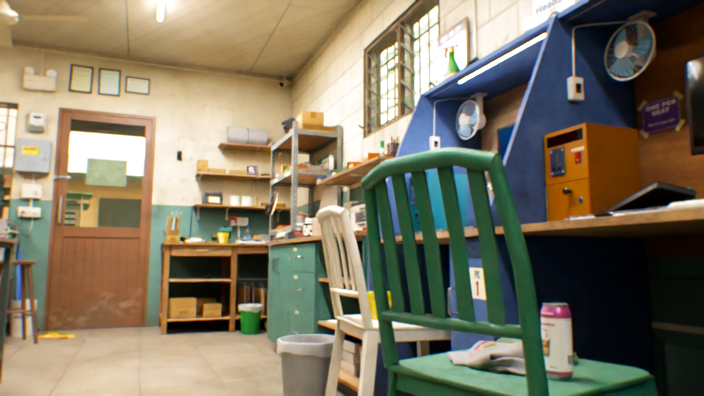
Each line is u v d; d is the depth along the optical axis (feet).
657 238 5.362
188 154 17.890
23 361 11.045
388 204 3.365
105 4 14.006
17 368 10.338
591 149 4.654
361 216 9.016
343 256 5.937
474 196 2.830
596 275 5.225
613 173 4.720
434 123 7.946
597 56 5.565
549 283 4.999
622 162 4.776
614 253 5.346
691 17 5.141
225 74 18.639
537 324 2.653
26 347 12.814
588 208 4.584
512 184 4.967
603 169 4.680
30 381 9.237
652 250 5.407
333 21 14.935
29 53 16.445
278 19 14.833
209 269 17.726
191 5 14.036
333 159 14.206
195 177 17.891
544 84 5.251
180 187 17.673
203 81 18.353
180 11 14.377
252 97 18.941
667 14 5.311
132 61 17.525
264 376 9.681
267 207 15.424
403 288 7.479
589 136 4.662
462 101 8.214
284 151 16.255
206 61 17.985
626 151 4.810
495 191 2.697
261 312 15.478
